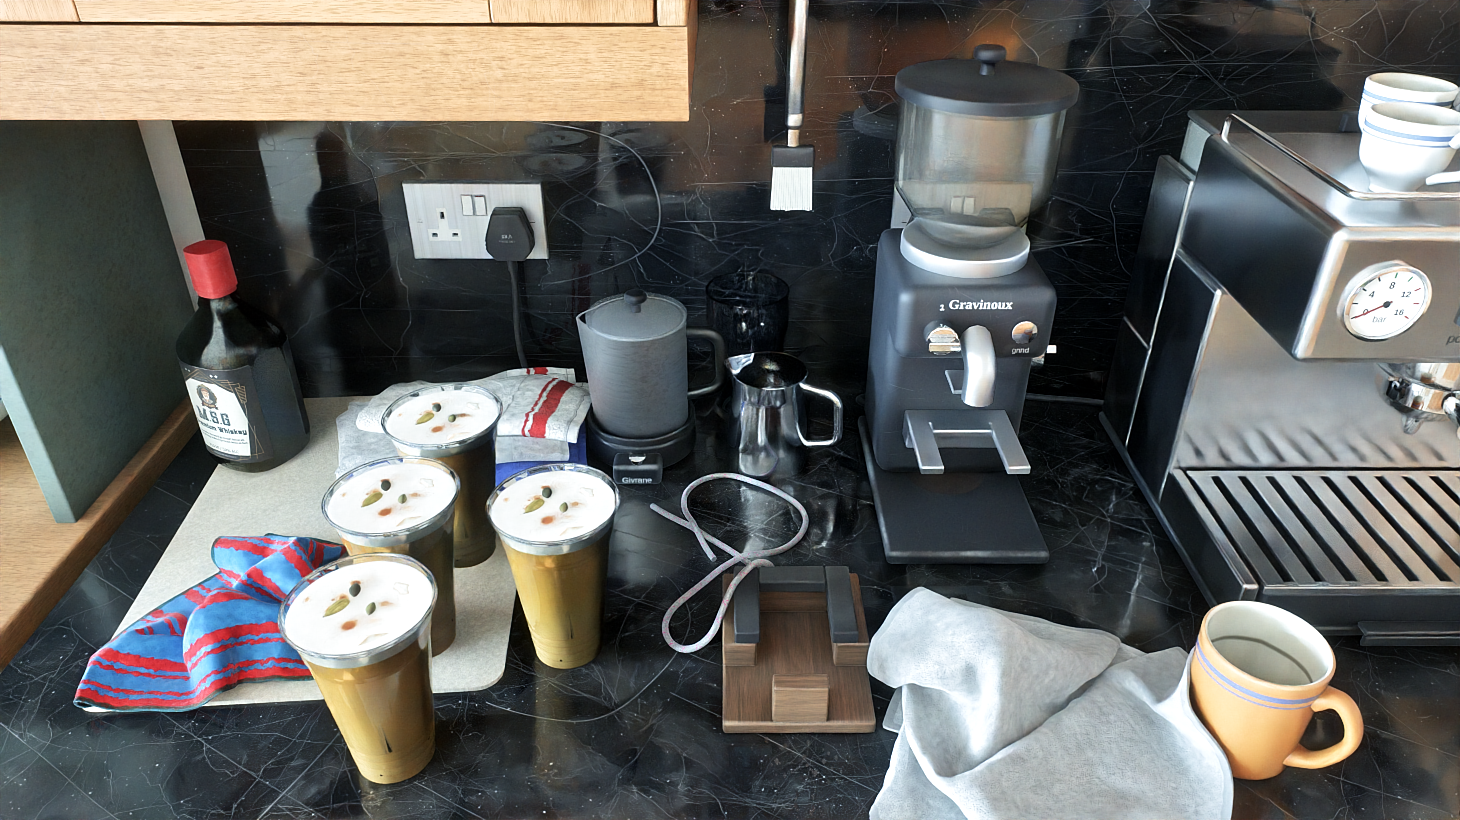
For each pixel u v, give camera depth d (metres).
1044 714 0.744
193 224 1.118
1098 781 0.706
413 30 0.687
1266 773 0.703
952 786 0.666
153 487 0.998
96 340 0.987
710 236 1.109
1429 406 0.774
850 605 0.790
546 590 0.740
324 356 1.183
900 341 0.871
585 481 0.772
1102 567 0.903
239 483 0.998
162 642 0.785
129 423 1.042
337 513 0.731
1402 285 0.686
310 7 0.679
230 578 0.875
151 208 1.083
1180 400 0.900
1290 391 0.885
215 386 0.953
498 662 0.797
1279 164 0.780
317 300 1.145
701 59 1.010
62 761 0.720
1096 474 1.024
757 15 0.989
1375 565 0.814
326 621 0.643
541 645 0.786
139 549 0.918
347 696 0.643
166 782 0.705
